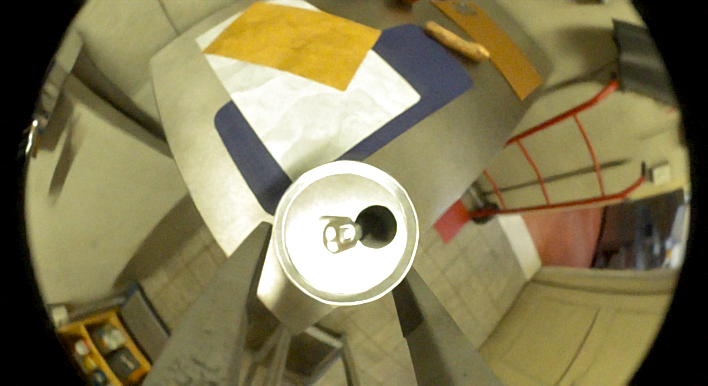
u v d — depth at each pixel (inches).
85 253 8.46
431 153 10.35
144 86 9.87
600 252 61.98
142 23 5.13
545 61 16.78
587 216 66.59
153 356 24.42
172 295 33.59
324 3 11.05
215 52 8.99
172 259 35.32
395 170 9.85
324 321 40.10
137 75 8.36
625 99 8.06
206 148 8.39
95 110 5.02
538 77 14.72
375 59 10.55
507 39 14.76
